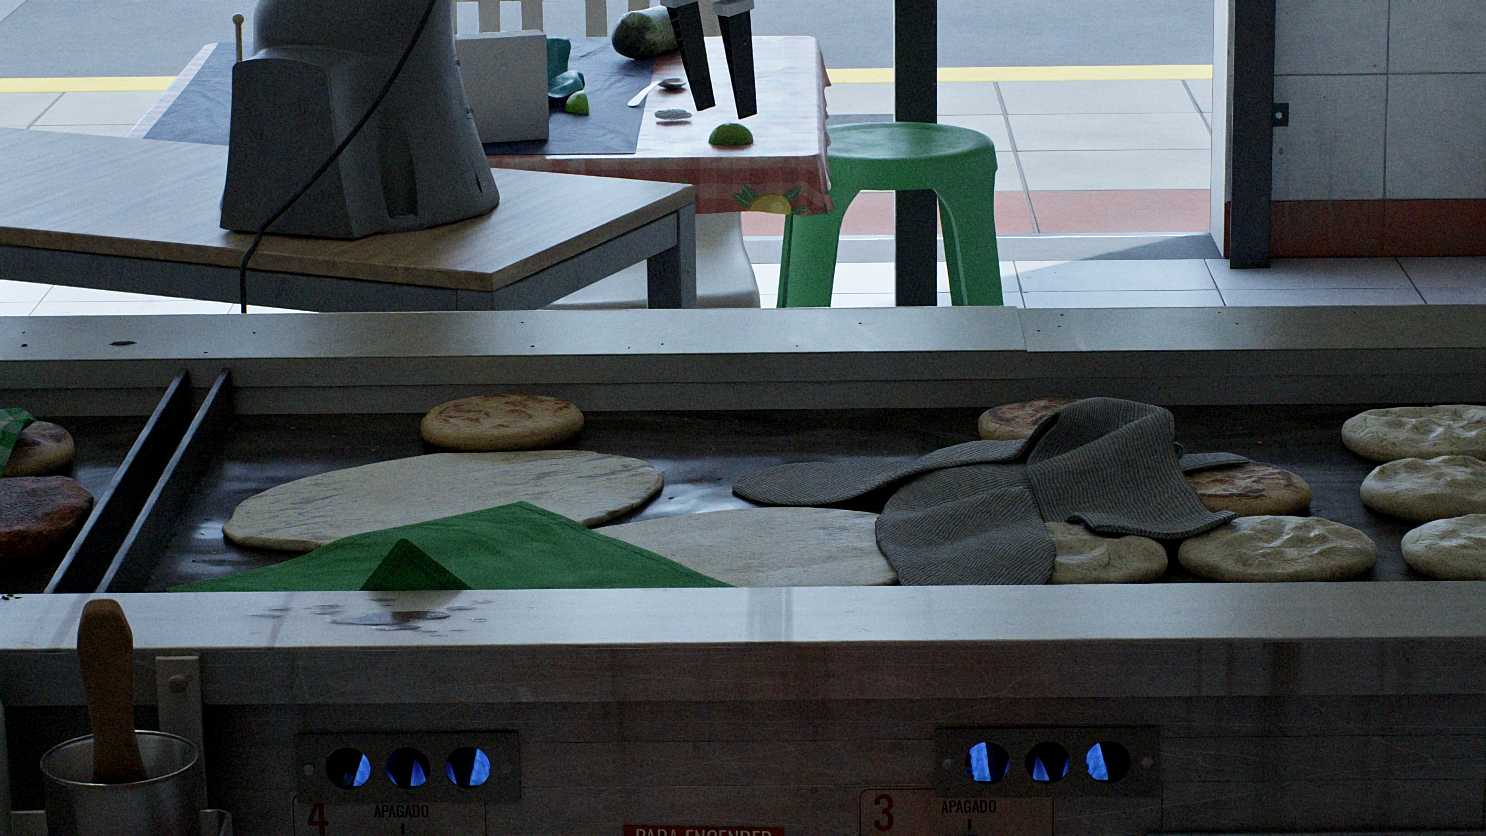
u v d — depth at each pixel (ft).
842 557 6.409
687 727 5.860
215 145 11.866
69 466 7.070
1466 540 6.315
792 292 17.293
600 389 7.387
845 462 6.987
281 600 5.907
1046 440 6.732
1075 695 5.701
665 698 5.710
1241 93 21.129
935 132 17.681
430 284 10.220
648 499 6.814
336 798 5.887
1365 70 21.343
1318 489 6.818
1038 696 5.702
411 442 7.198
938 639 5.684
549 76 13.194
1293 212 21.557
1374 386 7.368
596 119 12.793
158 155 11.726
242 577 6.391
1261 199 21.282
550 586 6.268
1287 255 21.622
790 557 6.411
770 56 13.934
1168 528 6.437
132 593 5.951
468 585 6.312
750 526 6.591
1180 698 5.839
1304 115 21.415
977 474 6.696
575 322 7.607
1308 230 21.583
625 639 5.704
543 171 12.178
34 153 11.783
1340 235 21.588
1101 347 7.376
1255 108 21.150
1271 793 5.877
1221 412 7.327
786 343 7.421
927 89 18.801
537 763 5.878
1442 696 5.834
